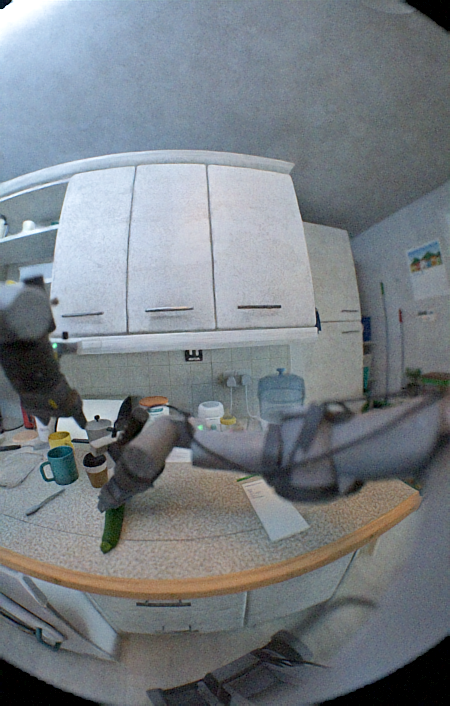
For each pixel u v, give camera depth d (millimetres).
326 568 345
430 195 778
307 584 336
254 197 682
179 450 661
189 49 297
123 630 248
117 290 610
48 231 628
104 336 658
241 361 958
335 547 221
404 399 1018
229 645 253
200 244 649
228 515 352
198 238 649
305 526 282
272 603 320
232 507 377
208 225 656
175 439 326
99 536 268
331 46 211
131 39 226
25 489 342
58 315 582
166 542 277
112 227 614
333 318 1157
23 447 546
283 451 238
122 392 885
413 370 1133
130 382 892
